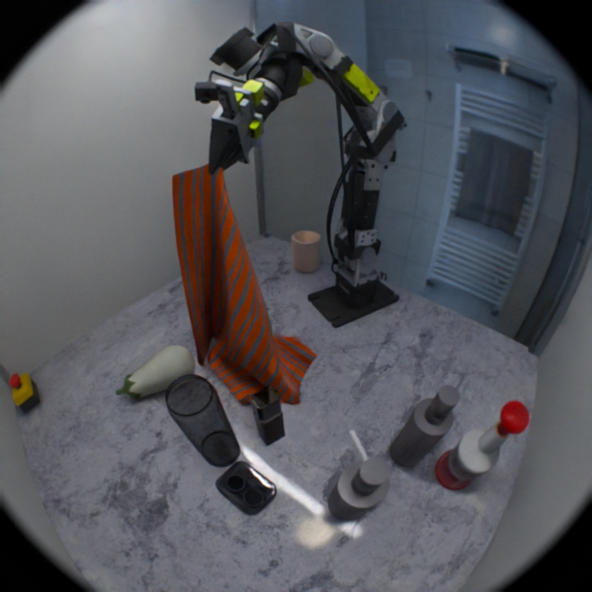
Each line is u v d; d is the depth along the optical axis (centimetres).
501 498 27.6
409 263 177.0
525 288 125.1
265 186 126.4
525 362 50.6
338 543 27.8
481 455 27.4
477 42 70.7
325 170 137.1
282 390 46.6
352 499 24.1
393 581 20.9
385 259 188.6
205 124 65.9
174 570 22.0
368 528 29.3
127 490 32.1
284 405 48.1
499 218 113.5
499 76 76.4
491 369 50.8
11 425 31.2
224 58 28.7
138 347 58.7
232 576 22.9
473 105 92.2
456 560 20.9
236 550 26.8
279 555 26.5
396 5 81.8
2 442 23.1
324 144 128.1
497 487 29.6
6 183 30.1
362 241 56.5
